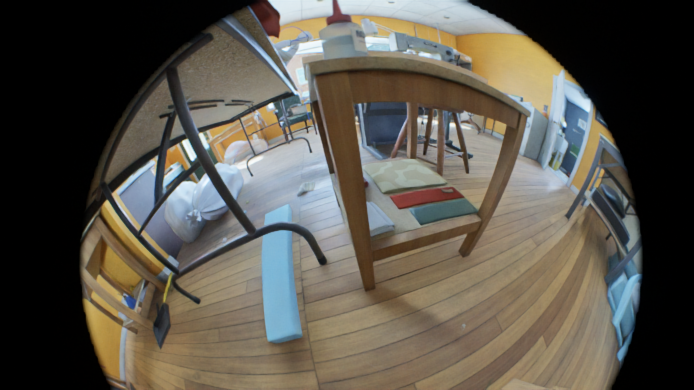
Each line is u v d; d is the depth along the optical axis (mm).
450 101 110
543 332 260
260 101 718
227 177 824
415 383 297
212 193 690
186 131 95
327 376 330
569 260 353
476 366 285
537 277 371
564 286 305
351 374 330
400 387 298
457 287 421
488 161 980
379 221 347
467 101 106
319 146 1458
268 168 1321
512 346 282
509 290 378
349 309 430
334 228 618
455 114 522
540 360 215
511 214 571
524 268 406
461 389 261
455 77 75
